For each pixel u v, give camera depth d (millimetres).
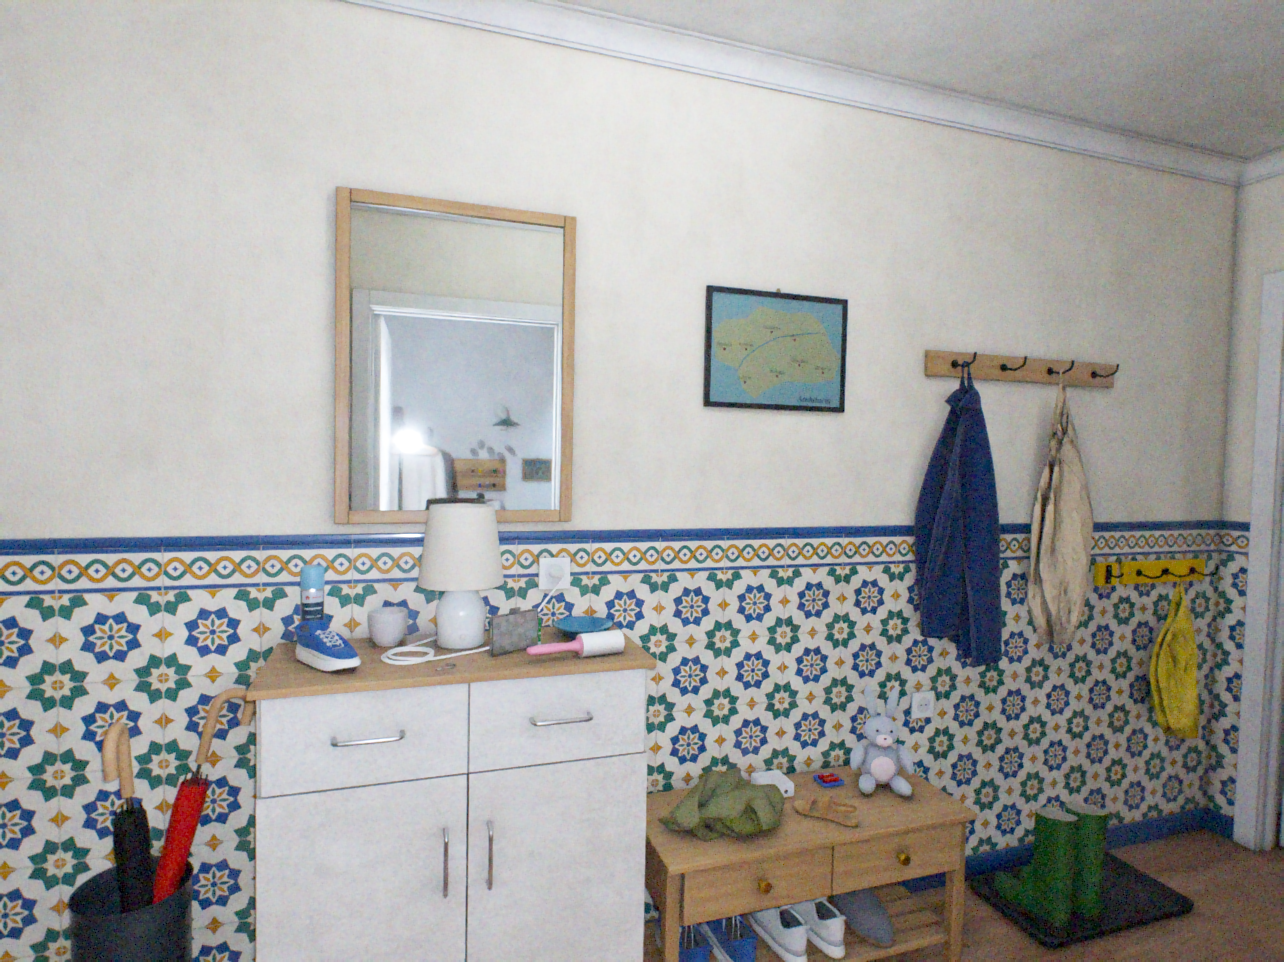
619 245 1919
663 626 2005
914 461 2257
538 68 1830
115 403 1567
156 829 1626
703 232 1995
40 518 1532
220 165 1612
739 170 2022
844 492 2179
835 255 2134
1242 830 2640
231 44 1609
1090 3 1734
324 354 1698
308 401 1691
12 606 1522
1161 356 2587
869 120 2152
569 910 1573
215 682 1652
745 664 2094
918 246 2228
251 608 1670
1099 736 2566
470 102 1780
